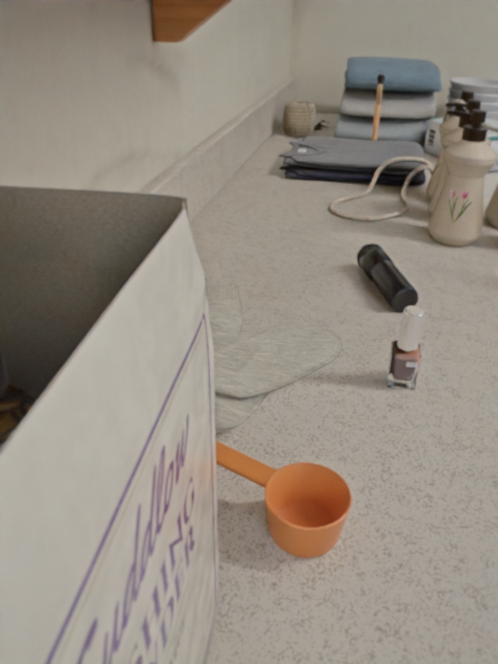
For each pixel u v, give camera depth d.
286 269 0.686
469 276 0.679
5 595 0.082
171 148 0.752
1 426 0.221
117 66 0.569
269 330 0.561
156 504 0.154
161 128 0.708
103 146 0.565
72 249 0.204
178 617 0.196
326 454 0.416
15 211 0.198
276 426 0.442
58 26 0.457
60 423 0.100
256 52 1.144
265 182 0.989
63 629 0.099
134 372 0.133
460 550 0.345
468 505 0.376
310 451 0.419
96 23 0.515
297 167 1.042
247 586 0.322
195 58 0.793
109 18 0.537
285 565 0.335
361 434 0.435
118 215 0.193
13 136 0.422
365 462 0.410
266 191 0.945
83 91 0.512
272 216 0.843
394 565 0.335
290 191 0.948
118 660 0.132
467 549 0.345
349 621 0.305
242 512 0.369
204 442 0.217
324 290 0.640
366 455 0.416
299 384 0.489
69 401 0.103
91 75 0.521
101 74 0.539
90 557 0.110
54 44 0.455
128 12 0.574
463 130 0.704
